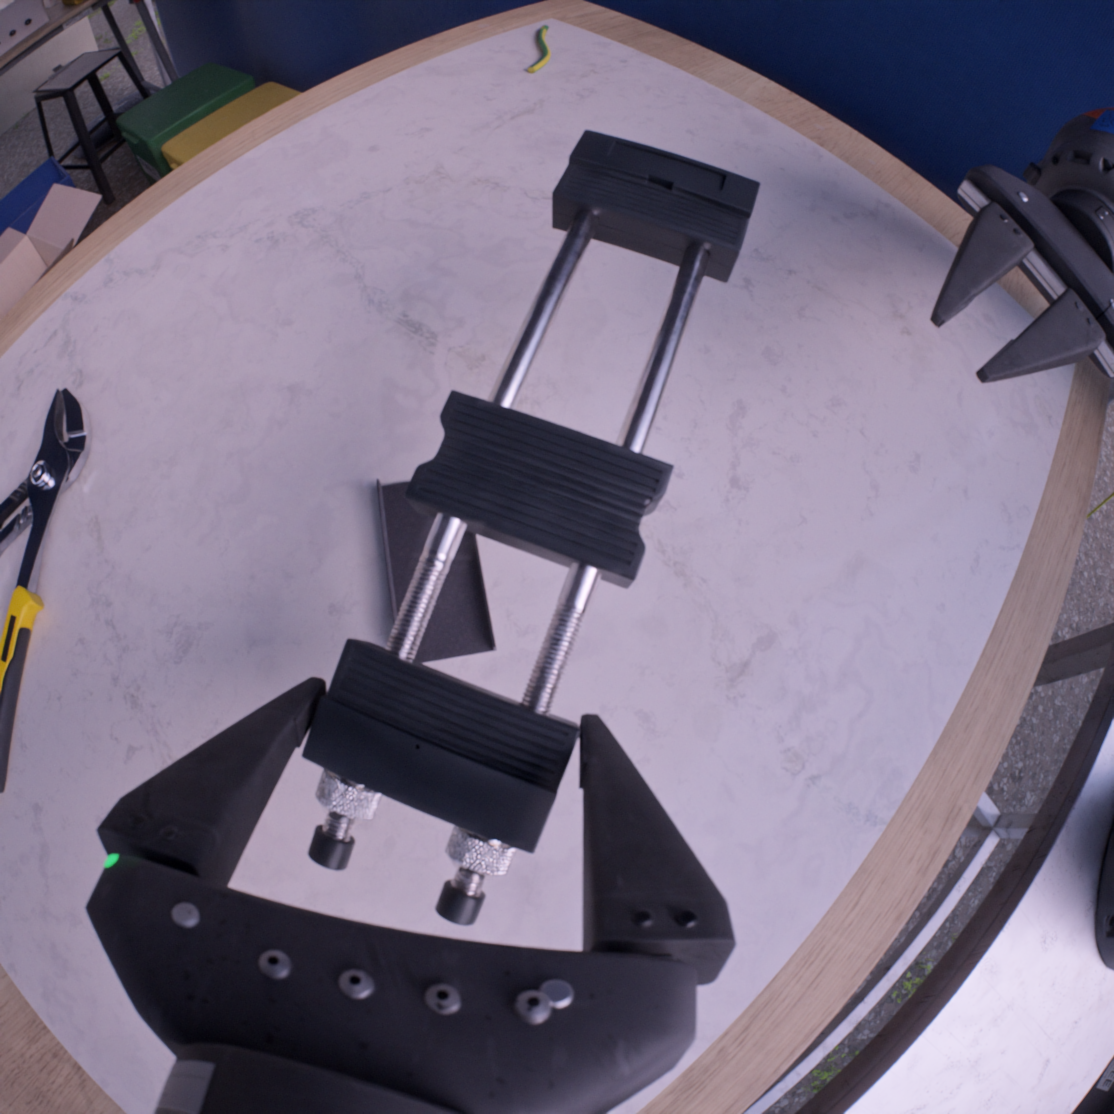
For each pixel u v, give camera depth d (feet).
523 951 0.320
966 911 3.187
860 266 1.296
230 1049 0.192
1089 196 0.633
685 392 1.116
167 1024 0.216
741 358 1.155
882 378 1.182
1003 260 0.669
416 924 0.799
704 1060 0.751
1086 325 0.639
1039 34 0.887
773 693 0.953
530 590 0.975
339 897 0.800
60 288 1.123
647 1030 0.274
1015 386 1.239
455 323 1.126
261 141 1.314
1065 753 3.597
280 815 0.831
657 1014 0.285
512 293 1.159
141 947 0.256
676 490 1.050
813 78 1.738
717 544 1.025
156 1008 0.222
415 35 2.791
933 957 3.074
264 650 0.908
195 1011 0.229
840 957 0.818
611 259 1.211
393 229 1.201
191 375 1.053
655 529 1.024
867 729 0.944
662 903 0.386
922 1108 0.874
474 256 1.186
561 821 0.868
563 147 1.338
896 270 1.312
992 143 1.398
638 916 0.371
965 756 0.943
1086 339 0.636
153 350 1.068
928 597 1.030
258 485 0.993
